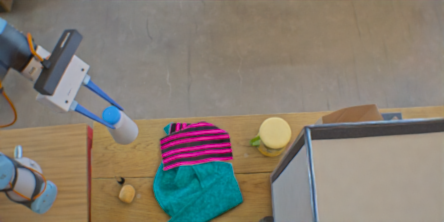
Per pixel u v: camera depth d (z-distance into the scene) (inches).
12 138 46.60
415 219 24.01
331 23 84.56
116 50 82.78
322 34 83.71
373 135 25.48
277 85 80.10
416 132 25.51
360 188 24.63
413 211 24.18
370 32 83.93
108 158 45.25
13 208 43.89
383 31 84.04
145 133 46.16
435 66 81.45
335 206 24.29
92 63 81.91
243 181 44.39
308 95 79.41
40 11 86.26
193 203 42.68
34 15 85.96
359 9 85.75
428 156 25.20
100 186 44.24
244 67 81.35
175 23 84.65
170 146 44.64
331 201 24.38
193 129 44.87
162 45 83.03
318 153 25.31
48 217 43.64
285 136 41.89
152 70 81.27
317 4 86.07
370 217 24.04
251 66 81.41
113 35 83.91
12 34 25.26
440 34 83.99
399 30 84.16
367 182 24.73
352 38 83.43
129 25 84.63
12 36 25.22
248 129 46.25
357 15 85.25
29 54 26.15
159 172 44.14
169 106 78.85
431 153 25.27
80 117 78.24
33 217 43.61
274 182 42.41
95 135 46.11
